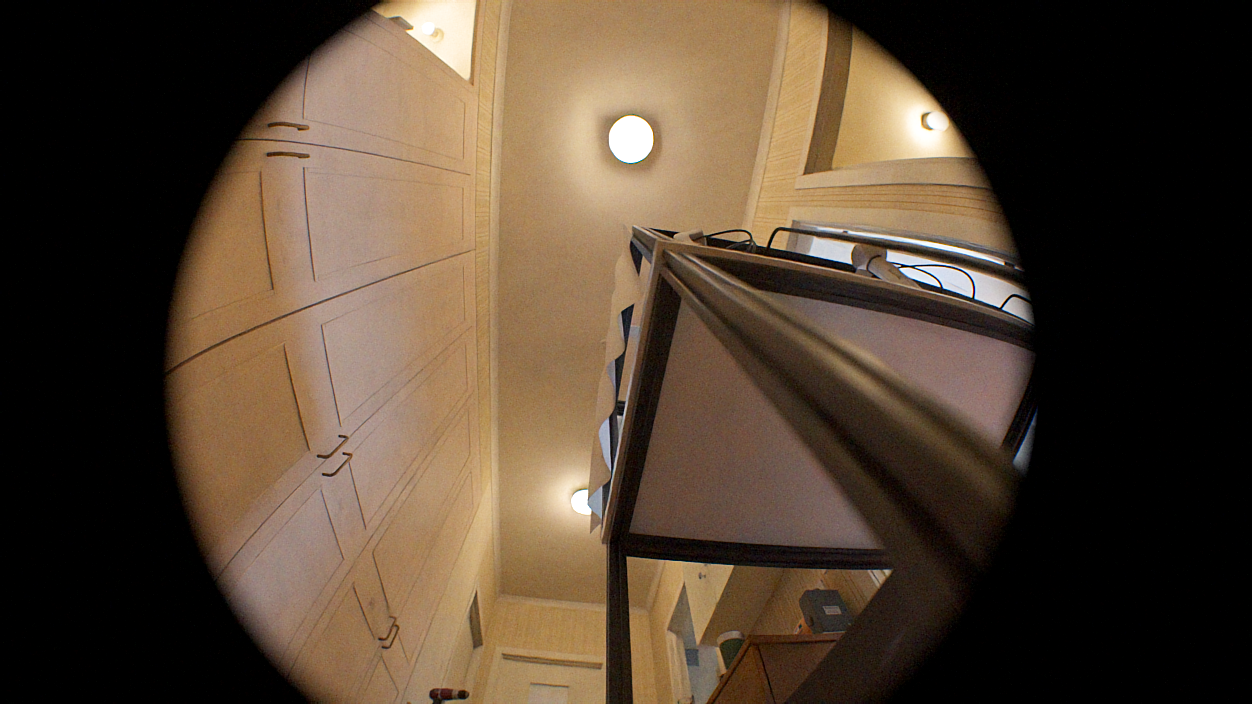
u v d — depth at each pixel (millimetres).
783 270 505
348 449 1035
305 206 752
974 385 607
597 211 2126
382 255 1103
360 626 1122
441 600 1934
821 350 146
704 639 1592
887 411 101
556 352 2487
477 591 2693
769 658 812
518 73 1833
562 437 2764
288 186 689
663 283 516
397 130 1058
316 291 836
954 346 577
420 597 1641
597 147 1987
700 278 316
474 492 2451
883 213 1030
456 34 1742
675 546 735
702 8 1675
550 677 2969
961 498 72
